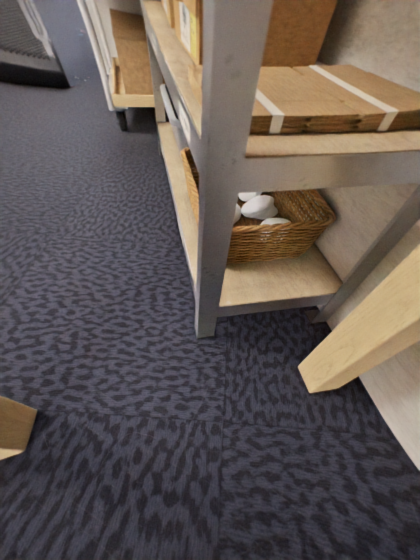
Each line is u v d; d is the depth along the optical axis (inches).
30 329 24.10
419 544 17.51
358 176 12.64
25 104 58.87
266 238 20.87
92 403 20.34
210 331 23.60
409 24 16.53
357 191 20.28
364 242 20.22
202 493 17.38
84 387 21.07
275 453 18.90
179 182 32.33
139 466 18.03
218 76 8.43
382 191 18.12
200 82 14.60
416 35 16.10
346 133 13.03
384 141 12.58
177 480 17.68
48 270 28.78
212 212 12.68
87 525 16.64
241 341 24.41
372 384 21.41
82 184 40.30
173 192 30.94
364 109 12.97
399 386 18.91
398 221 15.72
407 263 11.59
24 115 55.30
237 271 23.05
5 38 61.08
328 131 12.95
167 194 39.97
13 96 60.72
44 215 34.91
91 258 30.31
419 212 15.40
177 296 27.40
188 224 27.05
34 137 49.51
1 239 31.50
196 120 13.10
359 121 12.97
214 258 15.48
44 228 33.23
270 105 12.67
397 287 12.23
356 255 21.20
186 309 26.39
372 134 13.09
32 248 30.82
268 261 24.11
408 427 18.93
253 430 19.74
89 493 17.26
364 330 14.64
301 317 26.57
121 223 34.78
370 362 16.53
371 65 18.35
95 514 16.82
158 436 19.15
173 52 22.16
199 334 23.70
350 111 12.72
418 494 18.55
